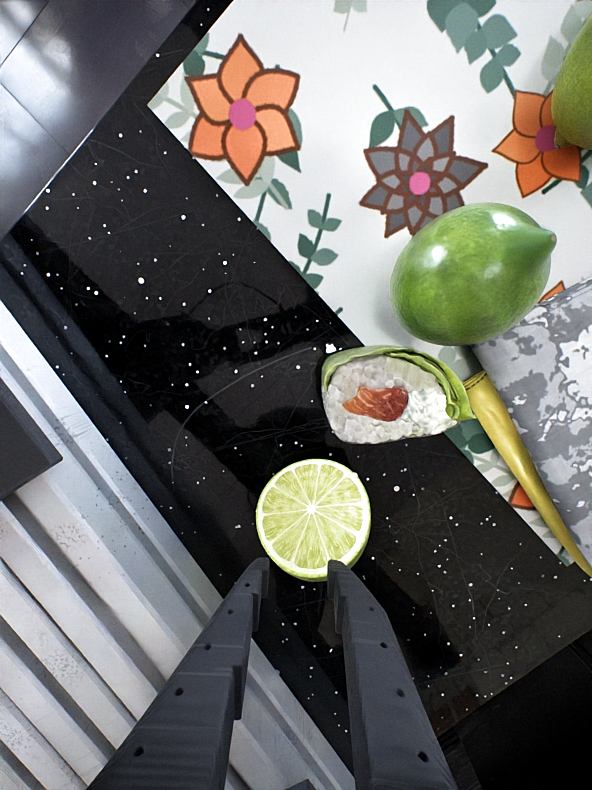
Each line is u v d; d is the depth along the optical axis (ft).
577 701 2.754
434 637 0.554
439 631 0.552
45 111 3.168
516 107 0.418
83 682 0.421
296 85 0.418
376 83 0.416
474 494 0.510
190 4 3.001
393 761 0.171
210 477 0.513
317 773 0.537
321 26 0.407
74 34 3.058
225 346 0.479
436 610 0.545
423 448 0.499
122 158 0.440
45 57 3.093
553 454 0.426
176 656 0.412
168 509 0.524
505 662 0.559
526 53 0.408
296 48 0.411
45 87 3.134
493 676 0.564
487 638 0.552
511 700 3.061
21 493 0.379
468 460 0.501
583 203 0.435
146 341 0.480
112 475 0.471
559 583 0.532
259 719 0.464
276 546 0.396
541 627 0.546
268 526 0.417
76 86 3.128
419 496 0.512
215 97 0.422
